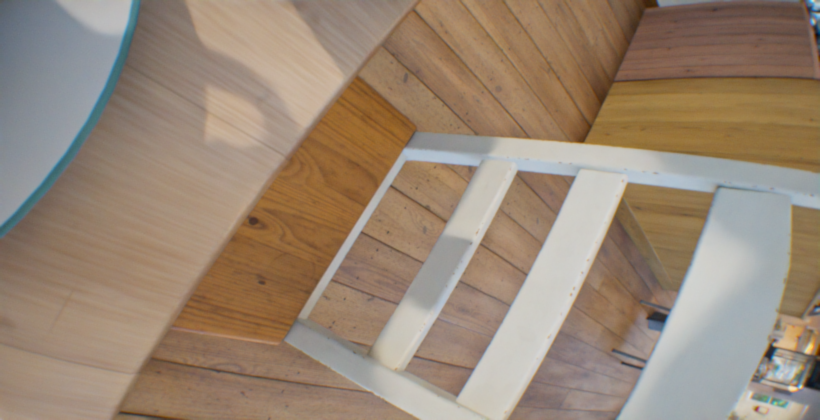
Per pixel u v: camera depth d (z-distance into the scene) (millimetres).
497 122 1351
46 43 62
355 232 535
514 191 1501
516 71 1361
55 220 83
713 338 278
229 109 104
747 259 289
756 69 1421
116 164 89
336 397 1158
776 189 292
